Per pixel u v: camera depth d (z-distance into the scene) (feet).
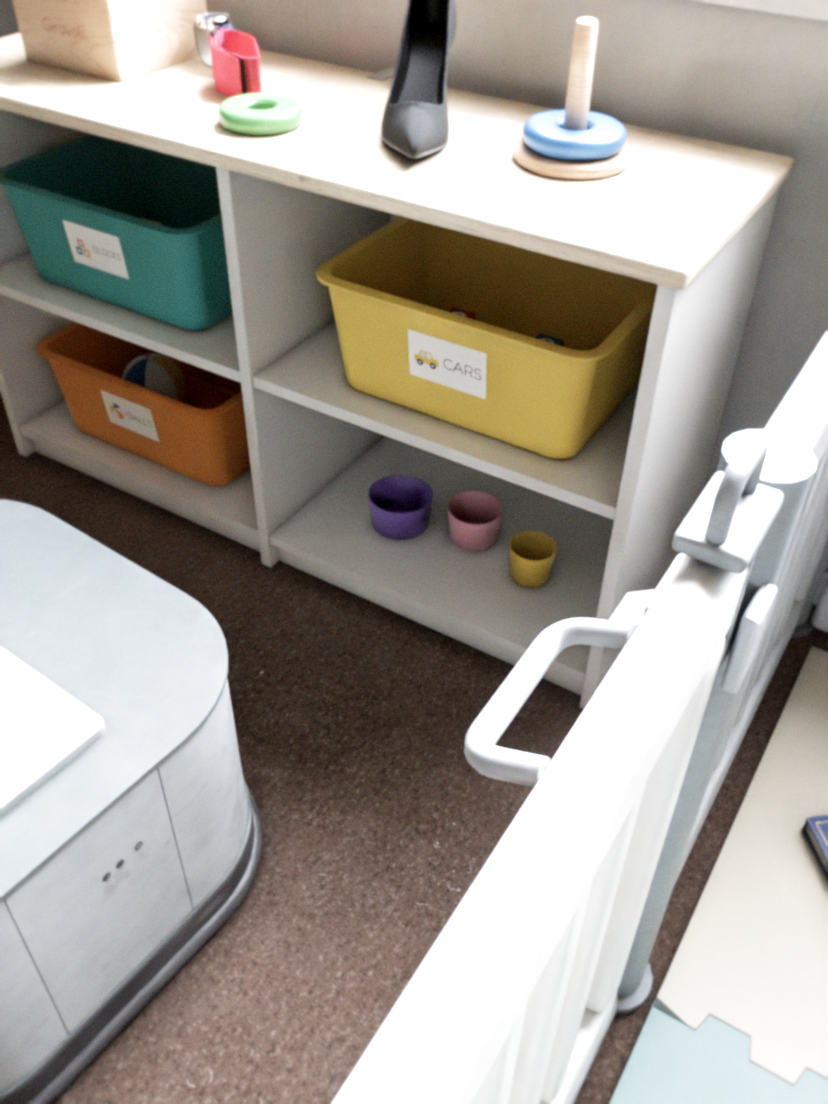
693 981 3.262
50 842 2.530
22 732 2.751
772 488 1.870
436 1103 1.086
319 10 4.387
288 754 3.967
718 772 3.562
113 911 2.860
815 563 4.087
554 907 1.281
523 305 4.261
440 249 4.335
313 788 3.847
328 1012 3.199
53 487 5.247
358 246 3.926
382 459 5.155
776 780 3.873
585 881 1.422
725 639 1.989
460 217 3.126
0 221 4.776
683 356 3.288
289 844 3.659
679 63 3.730
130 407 4.862
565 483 3.601
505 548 4.639
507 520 4.796
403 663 4.348
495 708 1.575
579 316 4.149
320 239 4.185
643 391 3.163
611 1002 2.873
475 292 4.354
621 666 1.558
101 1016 3.024
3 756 2.689
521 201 3.197
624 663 1.561
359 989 3.257
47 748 2.712
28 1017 2.728
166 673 2.968
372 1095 1.070
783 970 3.296
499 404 3.664
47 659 3.002
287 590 4.684
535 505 4.888
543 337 3.940
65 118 3.795
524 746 4.019
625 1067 3.088
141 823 2.796
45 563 3.327
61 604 3.181
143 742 2.774
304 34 4.493
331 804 3.793
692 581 1.698
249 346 4.030
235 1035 3.139
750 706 3.799
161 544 4.917
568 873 1.304
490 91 4.182
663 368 3.117
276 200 3.847
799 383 2.213
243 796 3.412
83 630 3.096
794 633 4.492
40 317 5.186
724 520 1.656
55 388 5.446
